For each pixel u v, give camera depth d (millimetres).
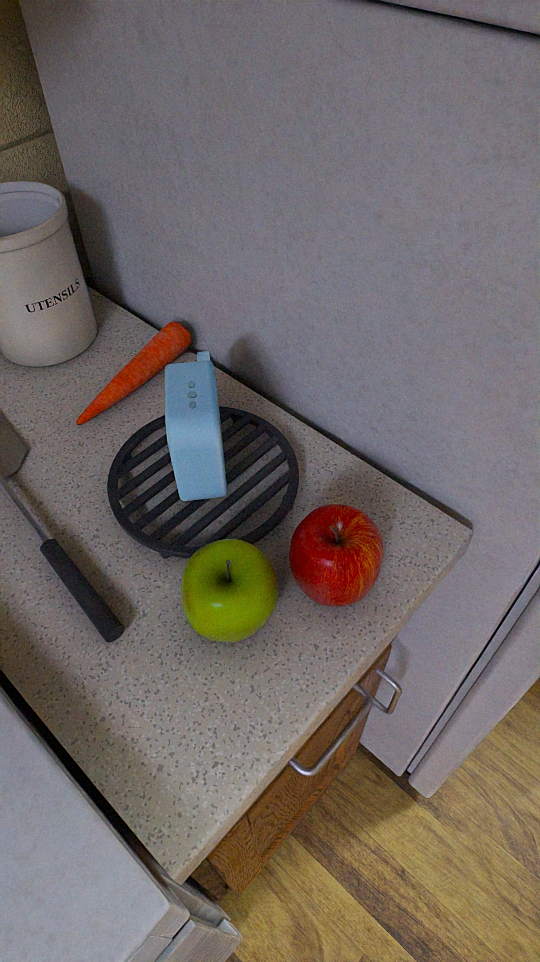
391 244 439
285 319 577
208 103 481
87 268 848
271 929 1042
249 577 441
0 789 378
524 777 1190
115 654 473
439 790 1179
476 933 1031
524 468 477
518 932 1030
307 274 519
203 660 469
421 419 527
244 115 462
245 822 627
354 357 541
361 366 541
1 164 684
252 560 449
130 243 691
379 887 1079
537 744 1229
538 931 1030
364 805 1166
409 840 1126
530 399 435
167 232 627
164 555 522
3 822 366
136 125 559
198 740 431
